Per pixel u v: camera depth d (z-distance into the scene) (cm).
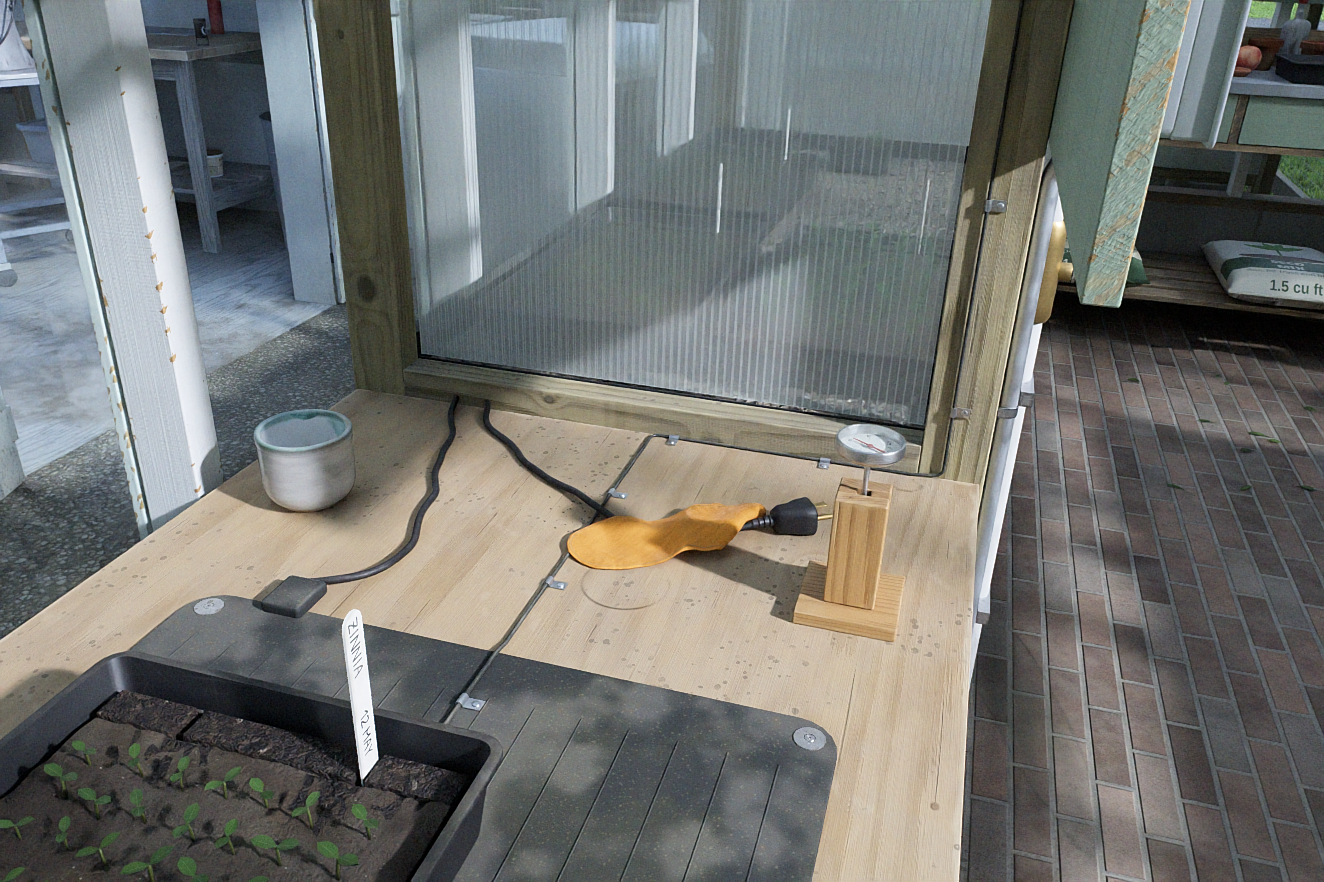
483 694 73.9
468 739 61.1
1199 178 394.7
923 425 117.5
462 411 116.8
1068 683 203.3
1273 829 171.4
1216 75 52.8
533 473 104.2
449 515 96.5
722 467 106.4
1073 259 56.5
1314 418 318.9
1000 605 226.2
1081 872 162.5
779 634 81.7
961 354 99.4
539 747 69.4
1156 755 186.1
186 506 101.6
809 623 82.5
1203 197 390.1
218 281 407.9
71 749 61.4
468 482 102.2
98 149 87.2
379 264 113.9
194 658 76.6
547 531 94.5
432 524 95.0
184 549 90.2
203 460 100.4
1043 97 88.5
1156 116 46.7
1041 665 208.1
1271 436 306.6
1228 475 283.6
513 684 75.0
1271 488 277.6
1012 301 96.3
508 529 94.6
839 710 74.0
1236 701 199.8
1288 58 337.9
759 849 62.2
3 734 69.6
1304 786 180.3
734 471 105.7
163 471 100.5
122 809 57.6
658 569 89.4
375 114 106.6
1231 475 283.7
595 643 80.1
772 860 61.5
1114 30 54.3
